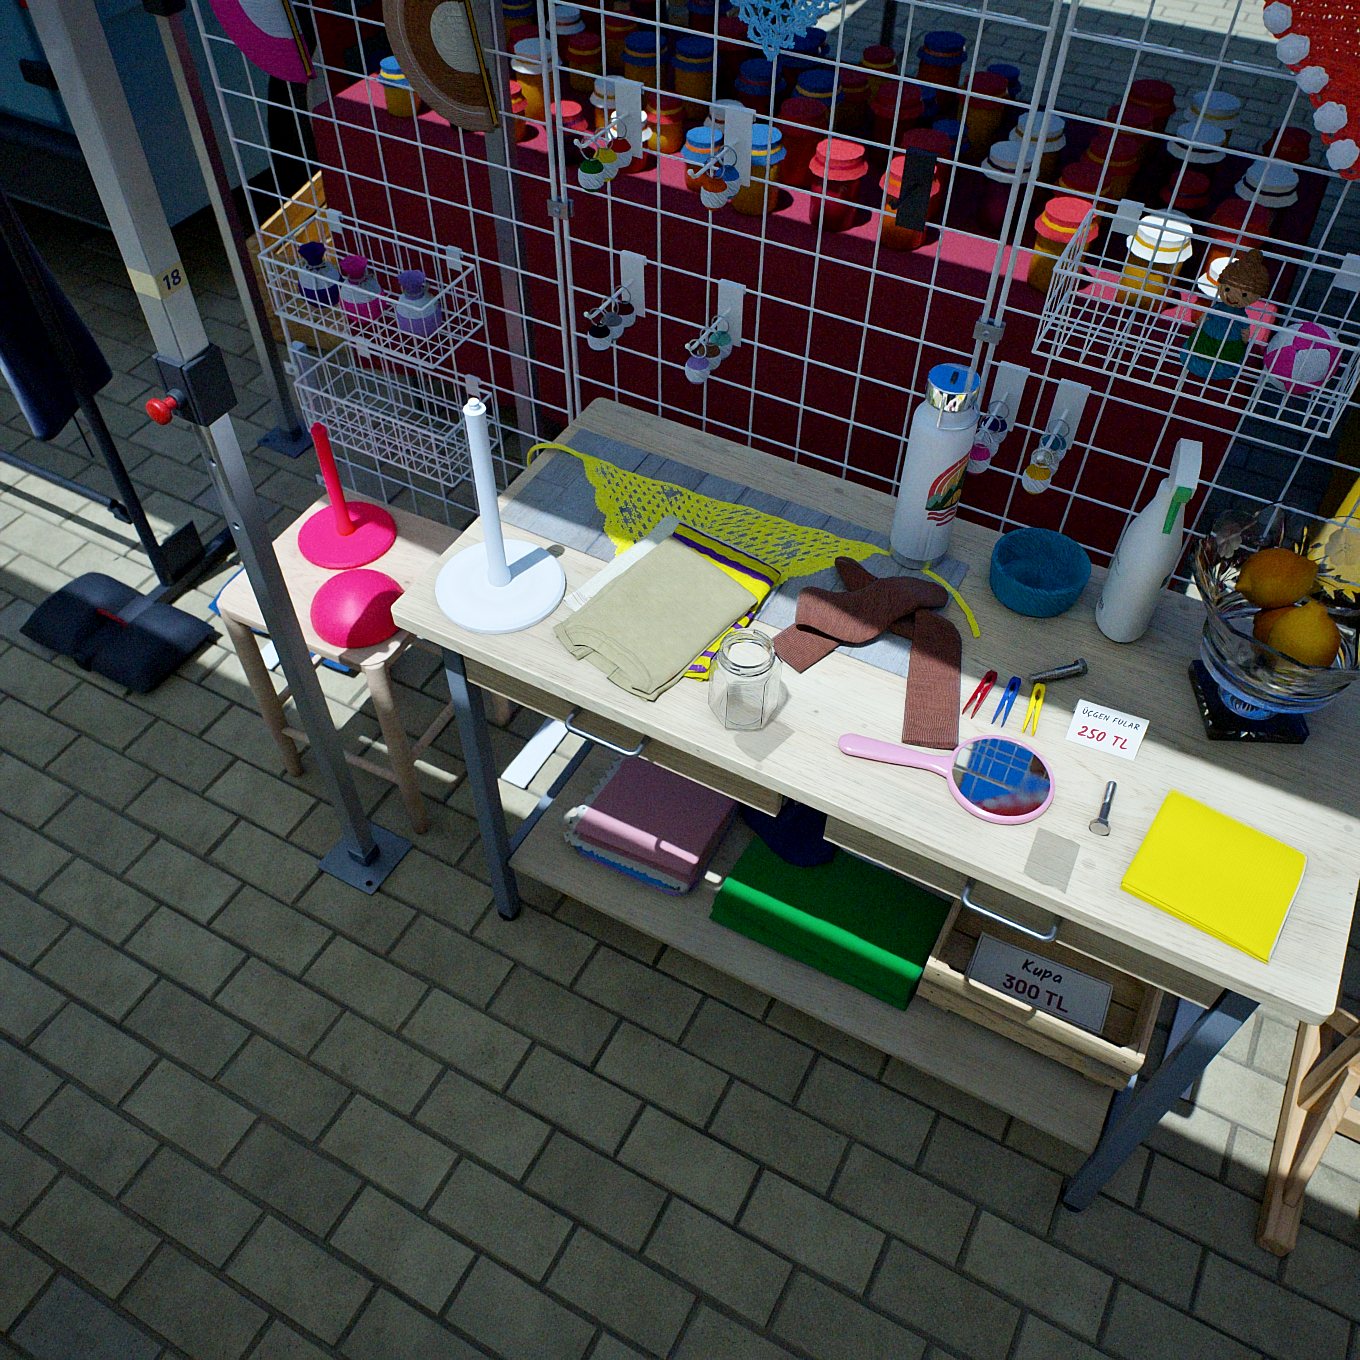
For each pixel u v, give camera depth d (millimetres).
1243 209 1829
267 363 2675
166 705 2308
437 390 2985
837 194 1975
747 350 2195
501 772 2207
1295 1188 1650
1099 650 1401
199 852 2091
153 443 2839
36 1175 1727
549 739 2245
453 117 1499
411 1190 1717
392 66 2242
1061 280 1255
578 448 1639
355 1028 1878
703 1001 1916
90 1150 1751
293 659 1657
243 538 1489
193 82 2219
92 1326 1599
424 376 2682
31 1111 1790
